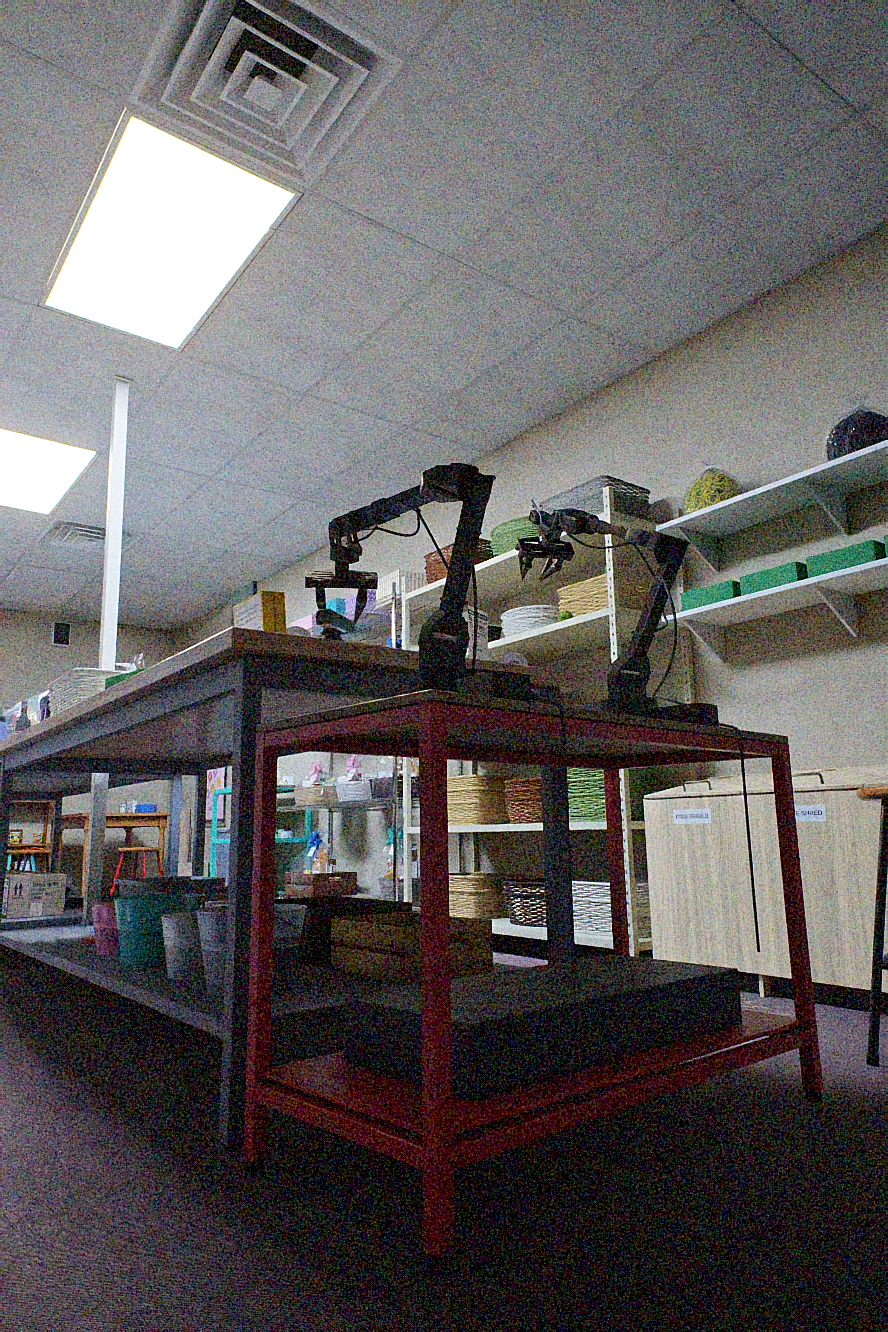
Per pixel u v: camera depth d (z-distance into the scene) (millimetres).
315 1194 1312
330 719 1369
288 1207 1270
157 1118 1685
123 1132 1612
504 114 2675
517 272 3402
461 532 1521
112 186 2948
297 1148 1504
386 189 2965
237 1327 971
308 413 4489
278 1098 1355
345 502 5680
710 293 3563
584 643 3985
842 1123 1603
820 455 3304
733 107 2674
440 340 3851
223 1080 1524
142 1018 2625
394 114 2668
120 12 2352
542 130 2737
